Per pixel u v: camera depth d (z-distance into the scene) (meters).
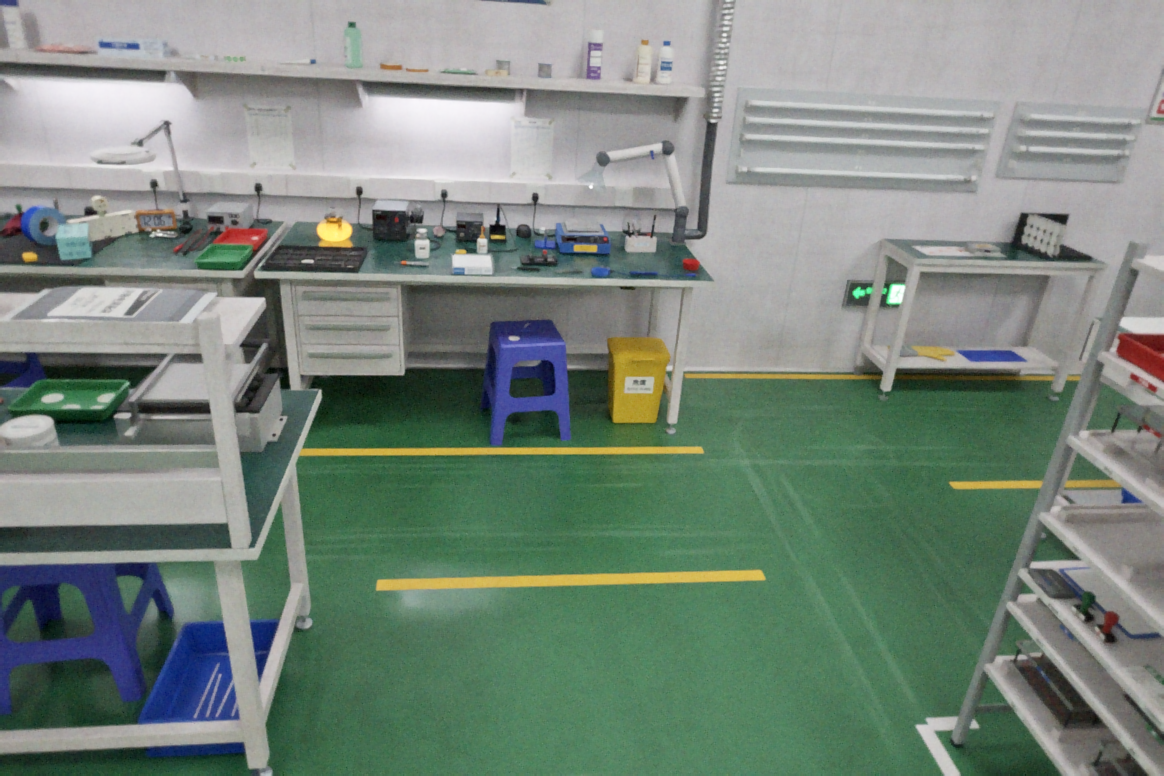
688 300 3.350
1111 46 3.790
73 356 3.875
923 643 2.502
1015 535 3.065
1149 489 1.555
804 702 2.258
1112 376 2.645
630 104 3.659
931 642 2.508
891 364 3.991
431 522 2.916
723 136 3.769
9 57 3.084
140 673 2.139
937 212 4.054
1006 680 1.973
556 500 3.092
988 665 2.016
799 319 4.227
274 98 3.481
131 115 3.447
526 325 3.503
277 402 2.013
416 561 2.712
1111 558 1.681
